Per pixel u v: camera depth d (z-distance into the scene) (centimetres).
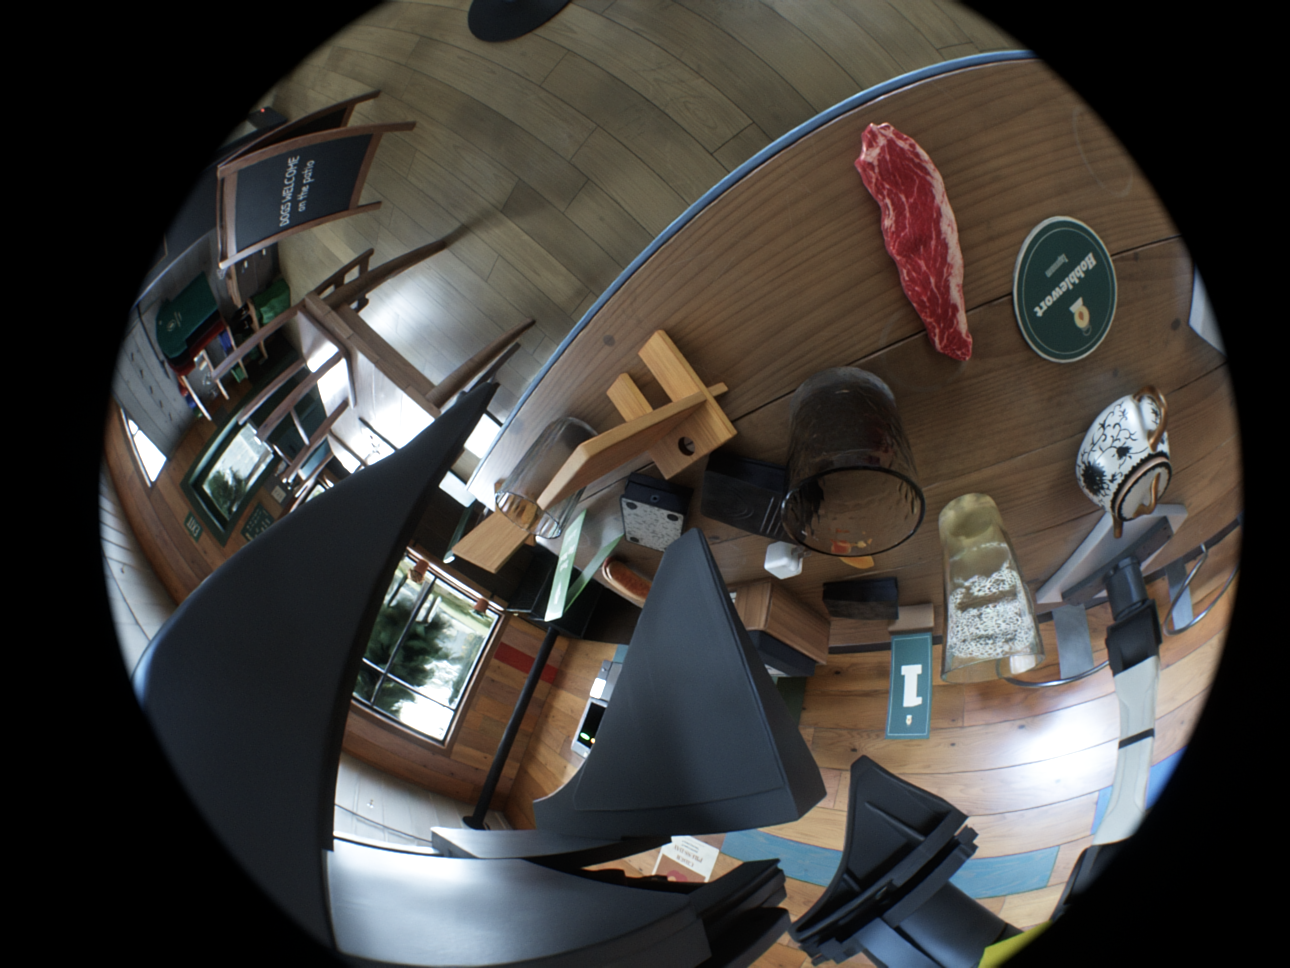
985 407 16.5
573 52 39.7
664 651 8.1
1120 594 13.6
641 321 20.8
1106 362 8.4
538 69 44.5
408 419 96.8
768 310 17.8
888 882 6.1
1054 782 37.4
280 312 140.7
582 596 339.3
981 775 68.7
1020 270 9.0
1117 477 9.3
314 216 56.6
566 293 123.1
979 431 18.0
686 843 133.8
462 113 56.0
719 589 8.0
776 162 10.9
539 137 69.1
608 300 20.6
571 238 102.7
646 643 8.6
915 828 8.5
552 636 323.7
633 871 132.2
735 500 28.4
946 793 75.0
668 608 8.7
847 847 9.0
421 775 205.7
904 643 38.0
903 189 9.1
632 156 74.0
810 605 46.9
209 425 112.4
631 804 6.3
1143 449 6.6
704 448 22.7
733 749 5.7
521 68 43.1
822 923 5.1
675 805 5.7
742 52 36.7
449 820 172.5
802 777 5.2
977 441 18.6
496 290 127.3
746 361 21.1
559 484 16.5
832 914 5.4
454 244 108.9
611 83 51.3
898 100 5.6
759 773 5.1
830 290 15.6
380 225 98.0
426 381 97.4
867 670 146.2
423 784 202.1
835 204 11.7
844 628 50.9
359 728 182.8
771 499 26.4
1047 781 40.8
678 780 6.0
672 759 6.4
